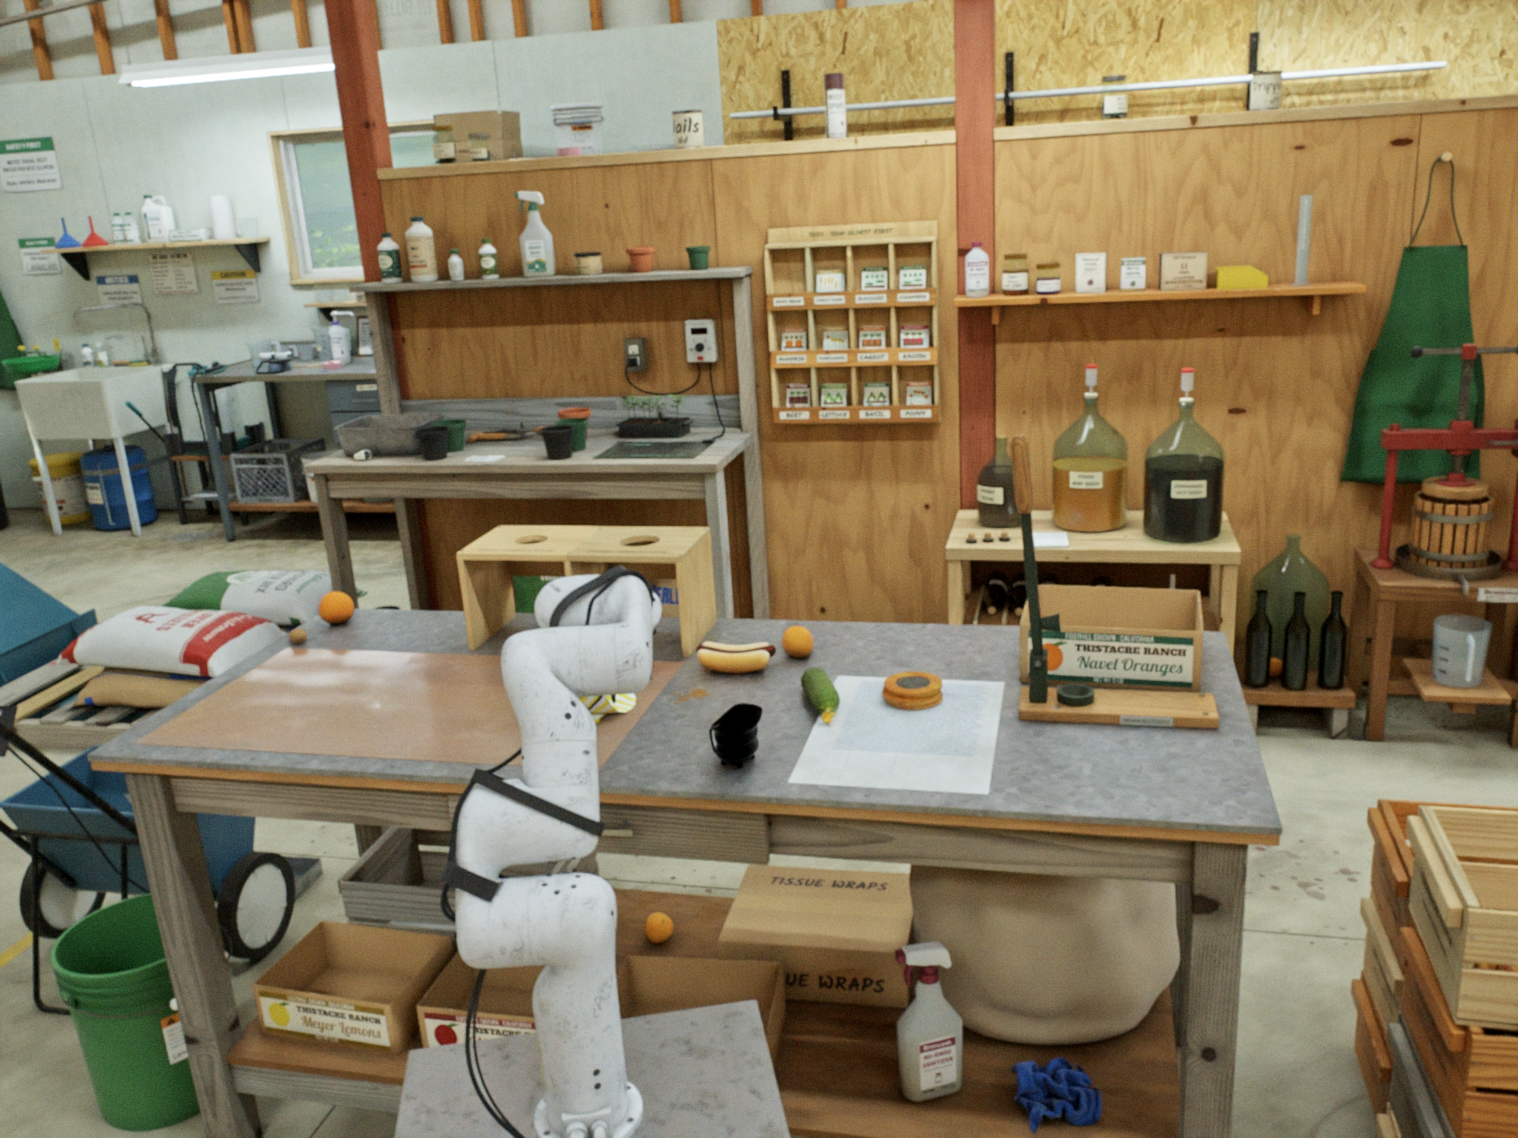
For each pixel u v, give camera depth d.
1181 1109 1.932
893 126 6.026
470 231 4.463
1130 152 3.889
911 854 1.909
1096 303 4.042
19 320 7.496
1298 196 3.816
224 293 7.118
